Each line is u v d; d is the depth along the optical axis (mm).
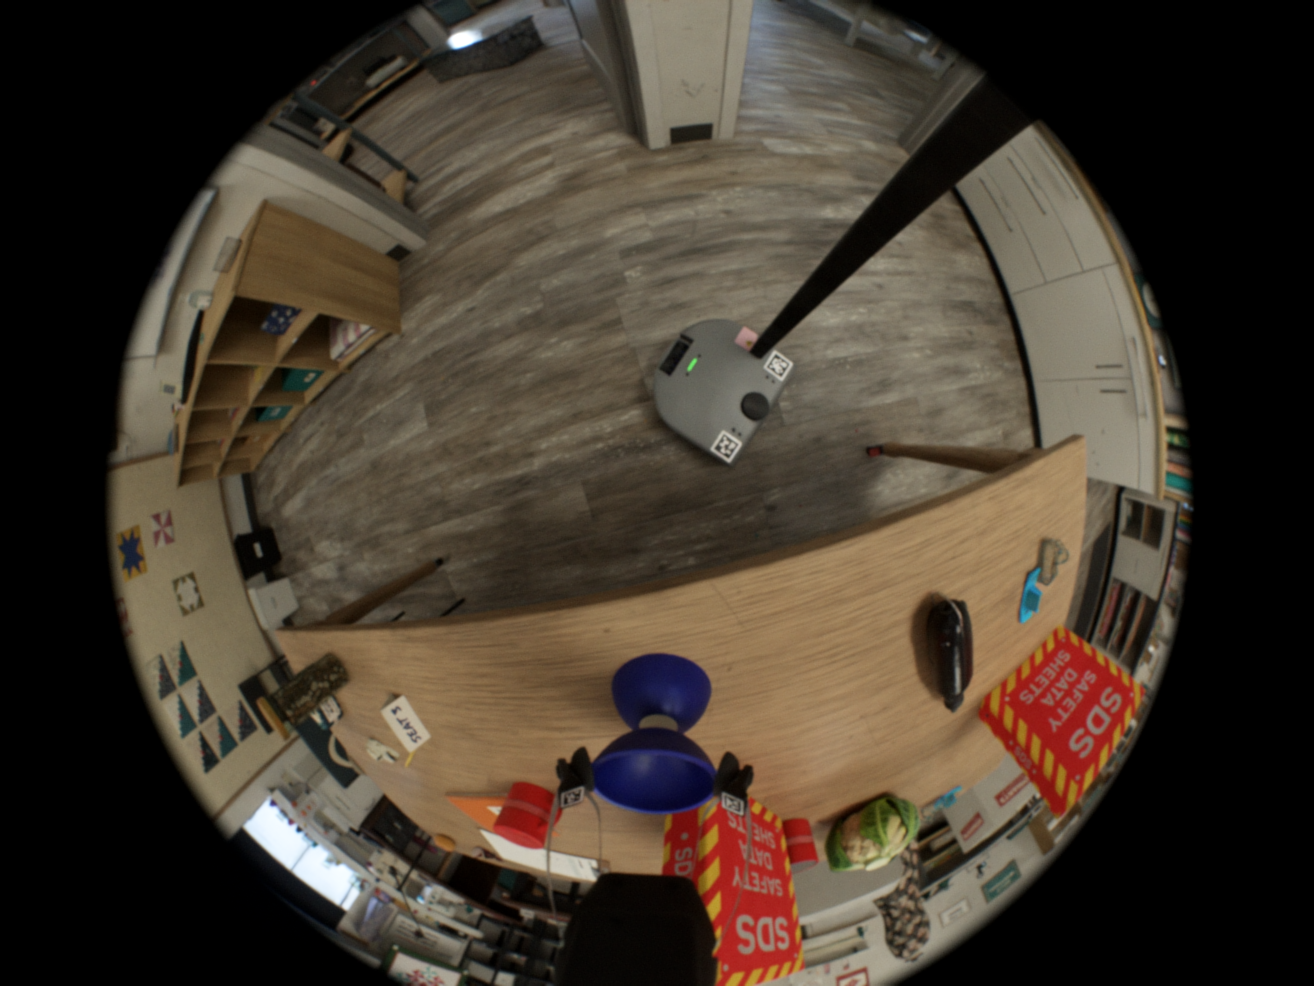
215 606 739
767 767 326
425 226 892
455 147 826
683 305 938
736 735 317
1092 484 779
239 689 678
